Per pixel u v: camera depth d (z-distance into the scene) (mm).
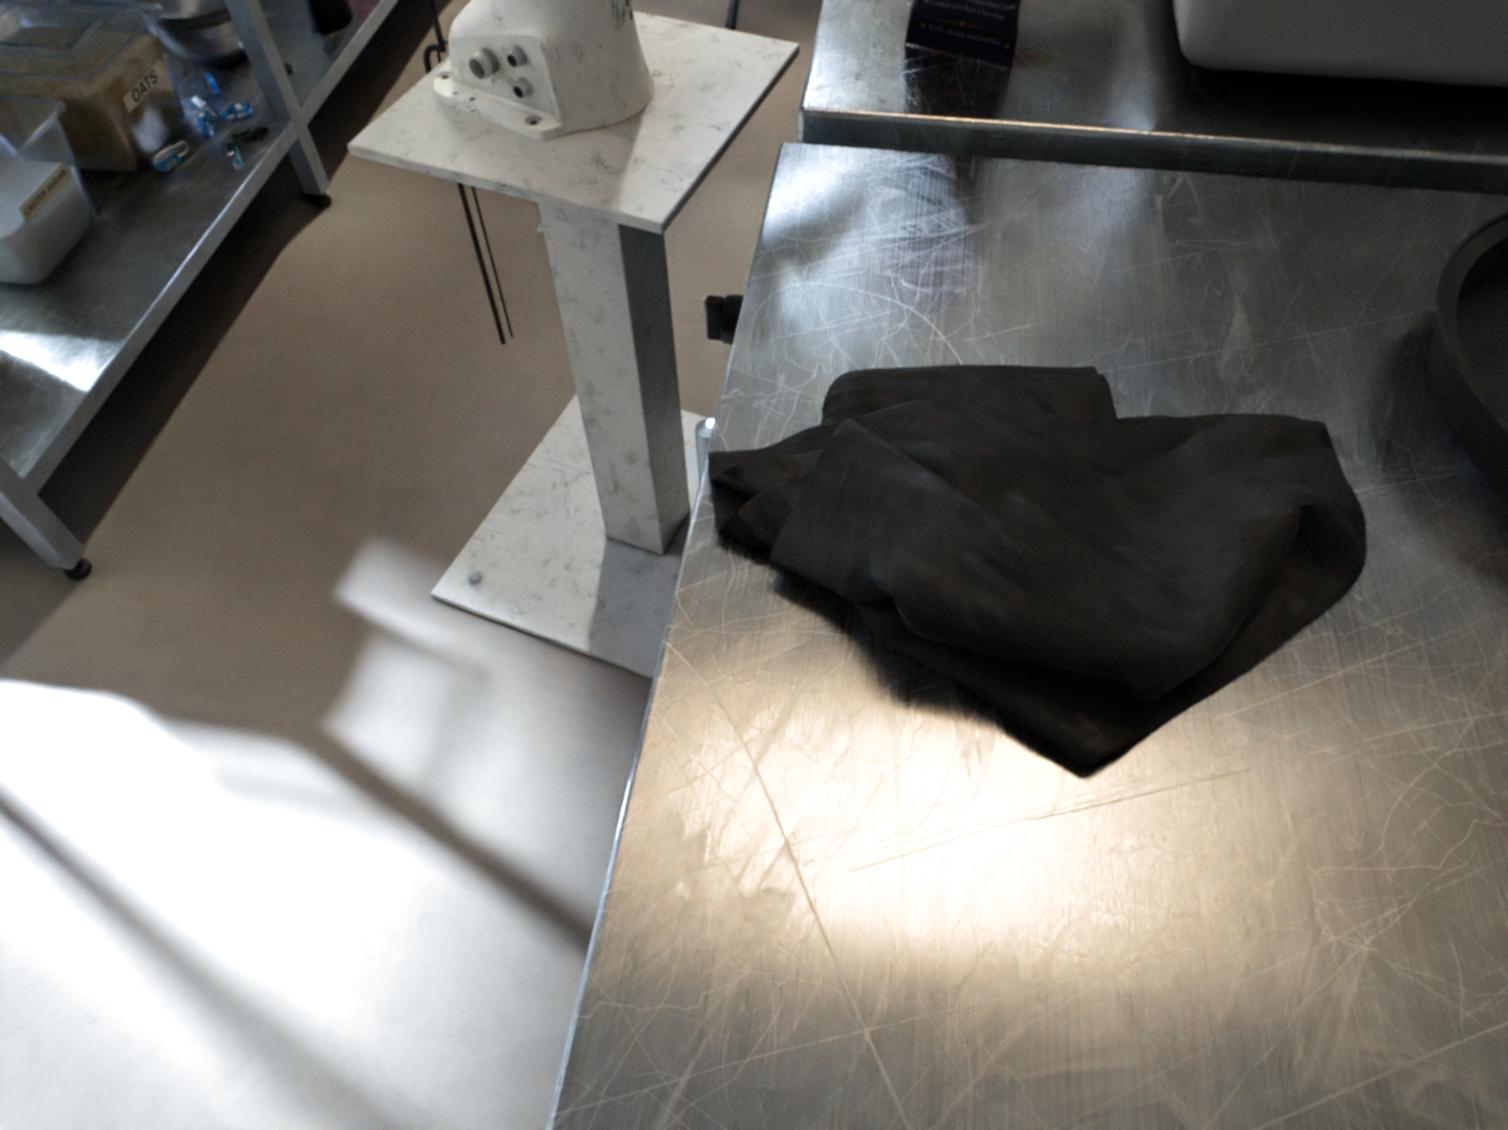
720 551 458
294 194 2152
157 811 1344
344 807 1344
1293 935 356
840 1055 336
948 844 377
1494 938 355
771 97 2351
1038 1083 330
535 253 2024
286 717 1423
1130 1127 322
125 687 1455
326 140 2270
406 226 2081
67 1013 1197
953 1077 332
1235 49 626
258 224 2092
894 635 423
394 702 1435
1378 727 403
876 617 424
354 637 1499
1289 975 349
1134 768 394
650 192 928
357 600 1538
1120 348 533
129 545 1606
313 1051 1170
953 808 386
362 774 1371
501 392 1795
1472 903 362
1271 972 349
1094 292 560
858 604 431
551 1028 1181
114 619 1524
